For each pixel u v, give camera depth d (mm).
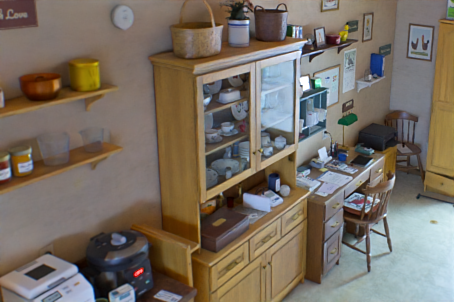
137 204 3217
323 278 4638
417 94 6693
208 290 3335
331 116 5416
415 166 6531
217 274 3358
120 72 2938
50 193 2673
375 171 5246
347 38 5277
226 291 3496
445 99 6039
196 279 3363
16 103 2347
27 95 2374
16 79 2420
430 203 6178
